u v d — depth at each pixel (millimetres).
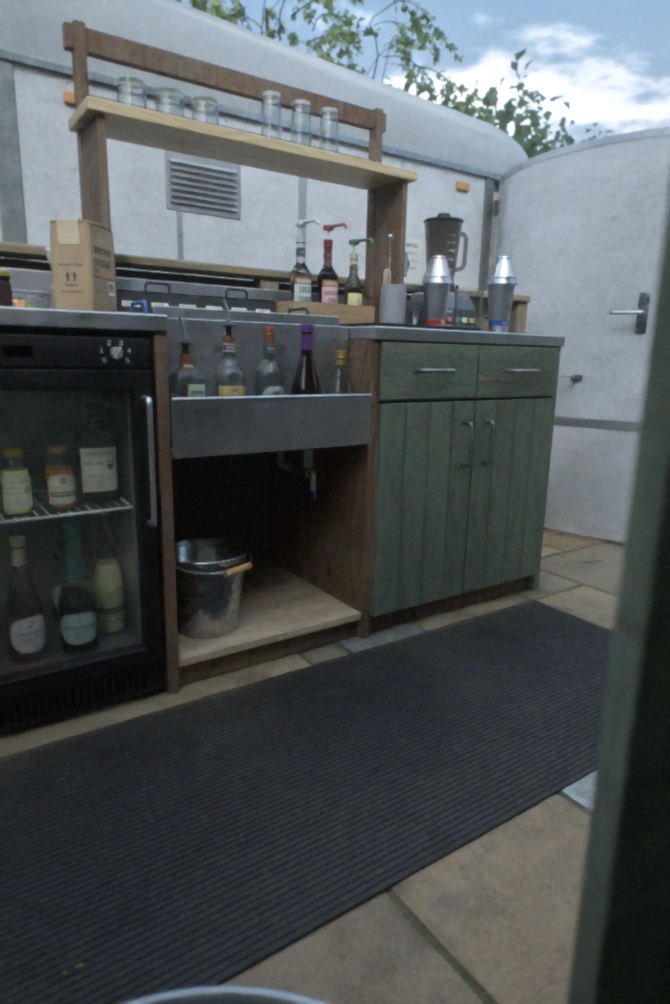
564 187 2851
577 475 2988
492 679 1675
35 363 1261
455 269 3375
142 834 1114
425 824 1150
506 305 2141
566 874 1056
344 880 1027
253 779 1264
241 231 2679
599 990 299
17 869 1031
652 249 2660
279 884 1014
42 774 1262
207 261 2623
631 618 265
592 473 2944
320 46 8009
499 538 2147
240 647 1673
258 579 2142
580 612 2145
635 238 2683
